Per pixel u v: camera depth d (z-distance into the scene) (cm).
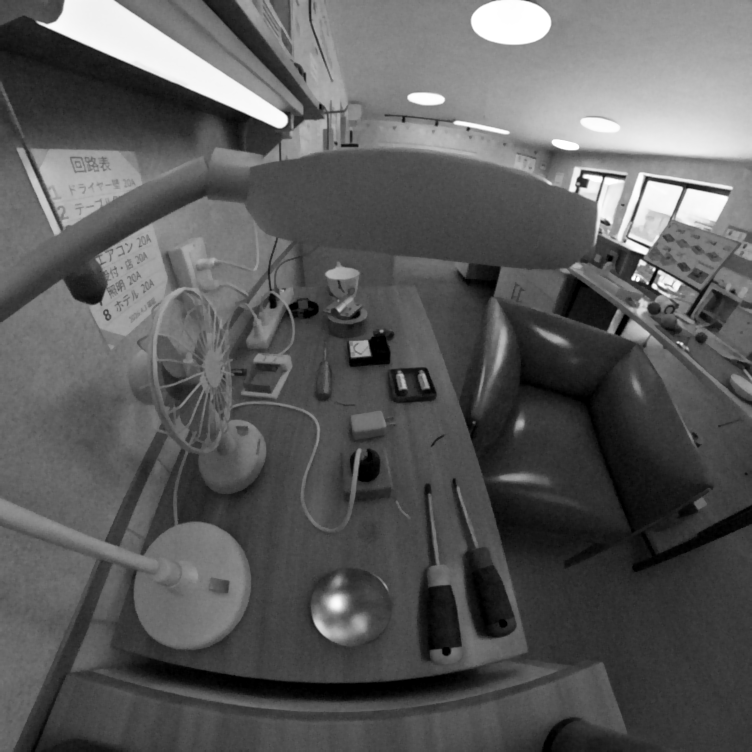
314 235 5.6
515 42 113.0
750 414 45.3
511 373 74.3
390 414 44.4
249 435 36.3
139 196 5.1
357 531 29.9
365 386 49.1
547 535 97.6
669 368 202.2
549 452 74.2
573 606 73.5
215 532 25.7
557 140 376.5
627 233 378.0
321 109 42.1
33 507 12.5
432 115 393.8
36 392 13.9
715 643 50.4
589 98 177.6
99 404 21.1
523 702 13.0
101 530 18.9
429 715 12.9
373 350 53.7
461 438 41.1
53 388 15.6
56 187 13.3
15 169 9.8
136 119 19.4
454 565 26.9
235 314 56.9
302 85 28.0
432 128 486.5
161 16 7.6
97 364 20.9
